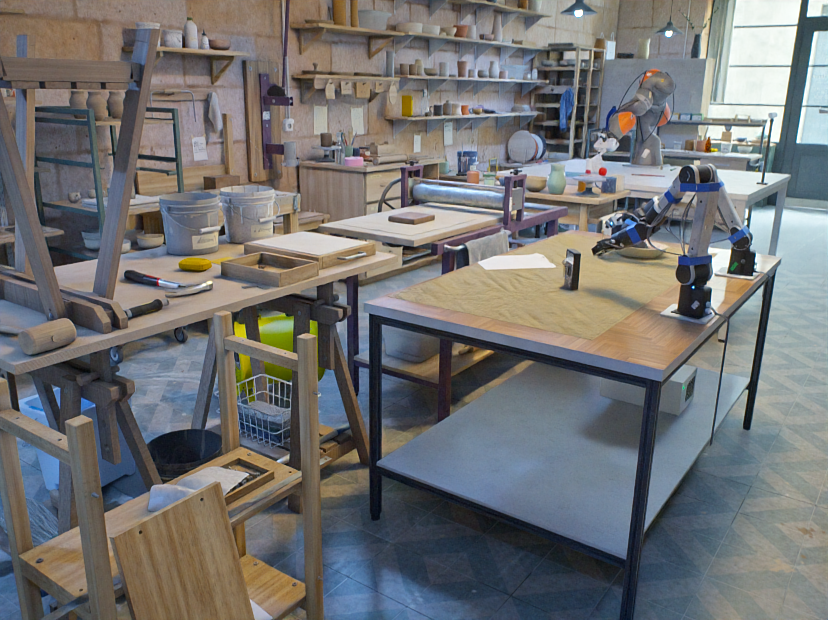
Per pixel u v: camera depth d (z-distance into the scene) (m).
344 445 2.780
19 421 1.386
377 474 2.435
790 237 7.522
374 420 2.376
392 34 5.692
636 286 2.506
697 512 2.568
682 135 8.198
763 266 2.830
